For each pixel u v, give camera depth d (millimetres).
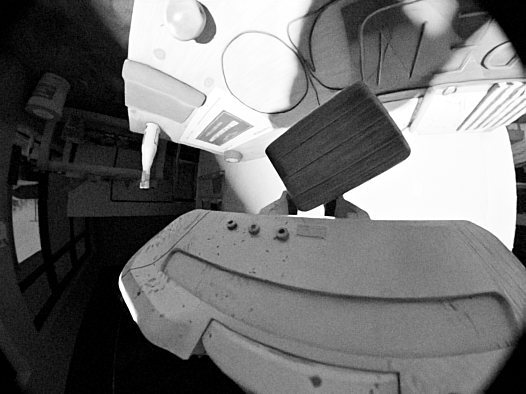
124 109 1016
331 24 100
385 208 395
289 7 89
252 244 56
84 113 713
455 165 203
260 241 56
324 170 70
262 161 861
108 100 808
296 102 307
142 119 355
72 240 1295
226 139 578
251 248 54
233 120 419
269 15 103
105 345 1144
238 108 351
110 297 2285
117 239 2688
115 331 1537
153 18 85
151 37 113
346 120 57
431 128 223
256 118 403
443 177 238
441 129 203
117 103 892
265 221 67
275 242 54
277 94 284
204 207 1417
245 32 130
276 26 120
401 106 206
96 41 282
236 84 255
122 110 1022
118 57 452
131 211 1698
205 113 371
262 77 232
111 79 599
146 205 1900
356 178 61
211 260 53
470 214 164
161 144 1420
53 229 853
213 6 88
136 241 3104
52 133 500
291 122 411
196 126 451
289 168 80
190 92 255
